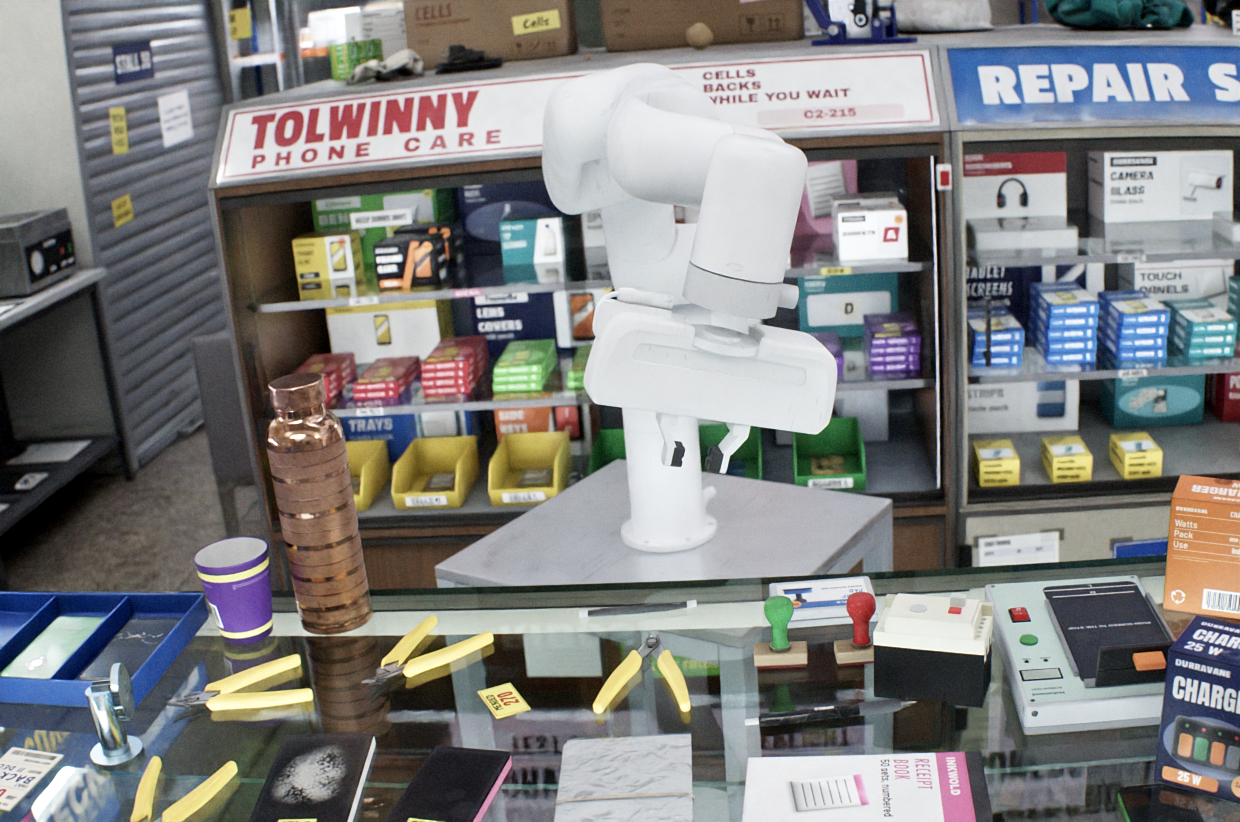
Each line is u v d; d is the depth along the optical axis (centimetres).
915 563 234.4
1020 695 97.1
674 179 102.3
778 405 104.3
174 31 525.2
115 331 466.3
